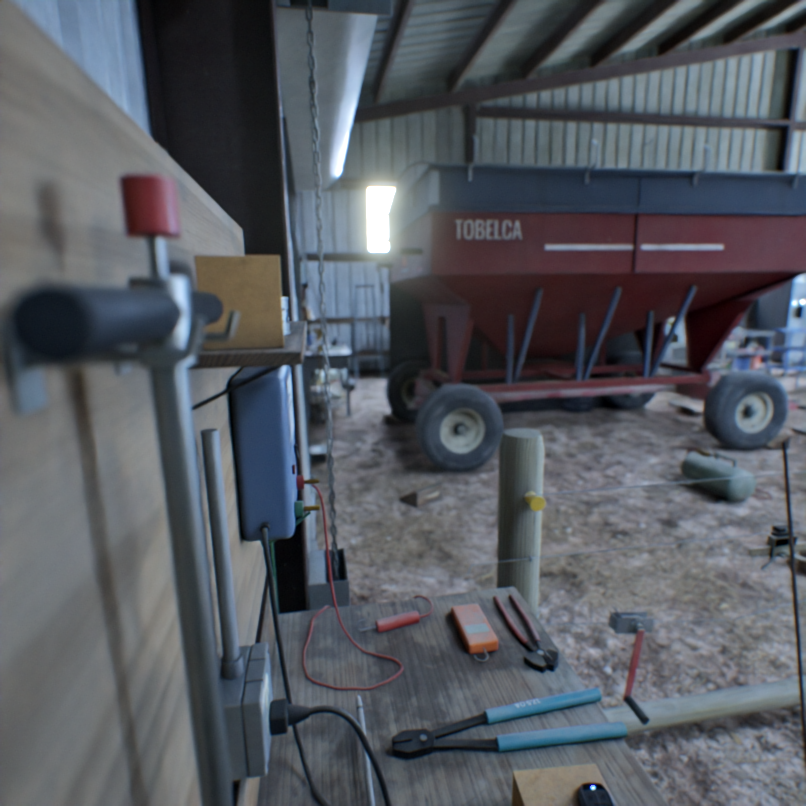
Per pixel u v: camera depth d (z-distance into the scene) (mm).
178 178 533
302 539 1468
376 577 2966
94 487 296
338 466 4924
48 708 236
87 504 286
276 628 793
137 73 1118
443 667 1042
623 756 835
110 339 186
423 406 4594
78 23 830
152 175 265
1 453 211
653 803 758
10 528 214
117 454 333
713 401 5119
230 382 771
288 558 1574
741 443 5114
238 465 791
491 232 4160
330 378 8812
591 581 2879
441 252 4123
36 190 249
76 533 272
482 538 3420
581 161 10751
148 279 272
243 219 1358
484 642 1077
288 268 1311
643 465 4807
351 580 2939
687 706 1653
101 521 303
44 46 265
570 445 5479
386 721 912
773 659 2254
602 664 2242
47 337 166
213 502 552
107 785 293
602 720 906
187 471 303
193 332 236
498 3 7308
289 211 3822
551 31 8714
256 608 957
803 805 1614
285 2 1351
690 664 2233
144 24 1155
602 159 10849
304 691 985
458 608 1191
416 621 1171
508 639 1123
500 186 4098
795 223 4621
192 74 1271
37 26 259
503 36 8476
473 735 880
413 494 3929
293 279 3925
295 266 3908
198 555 316
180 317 280
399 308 6465
